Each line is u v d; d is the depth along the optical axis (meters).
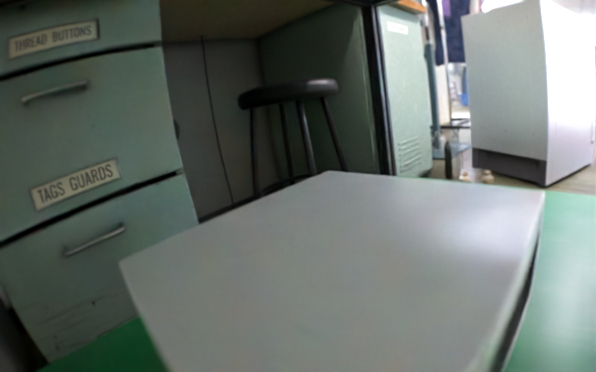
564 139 1.241
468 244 0.207
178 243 0.258
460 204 0.278
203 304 0.166
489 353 0.127
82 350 0.252
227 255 0.229
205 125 1.092
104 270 0.385
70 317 0.320
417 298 0.159
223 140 1.171
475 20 1.301
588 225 0.455
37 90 0.257
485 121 1.458
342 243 0.232
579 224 0.464
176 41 0.912
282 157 1.368
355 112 1.033
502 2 5.333
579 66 1.214
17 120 0.235
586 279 0.326
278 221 0.289
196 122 1.058
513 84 1.239
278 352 0.128
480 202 0.276
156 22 0.410
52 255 0.302
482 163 1.590
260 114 1.307
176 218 0.506
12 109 0.223
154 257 0.232
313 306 0.162
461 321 0.137
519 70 1.185
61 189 0.316
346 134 1.090
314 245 0.234
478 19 1.283
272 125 1.339
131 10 0.363
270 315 0.156
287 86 0.755
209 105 1.093
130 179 0.424
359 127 1.044
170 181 0.490
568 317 0.275
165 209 0.486
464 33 1.393
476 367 0.109
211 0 0.649
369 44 0.757
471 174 1.582
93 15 0.307
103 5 0.316
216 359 0.122
